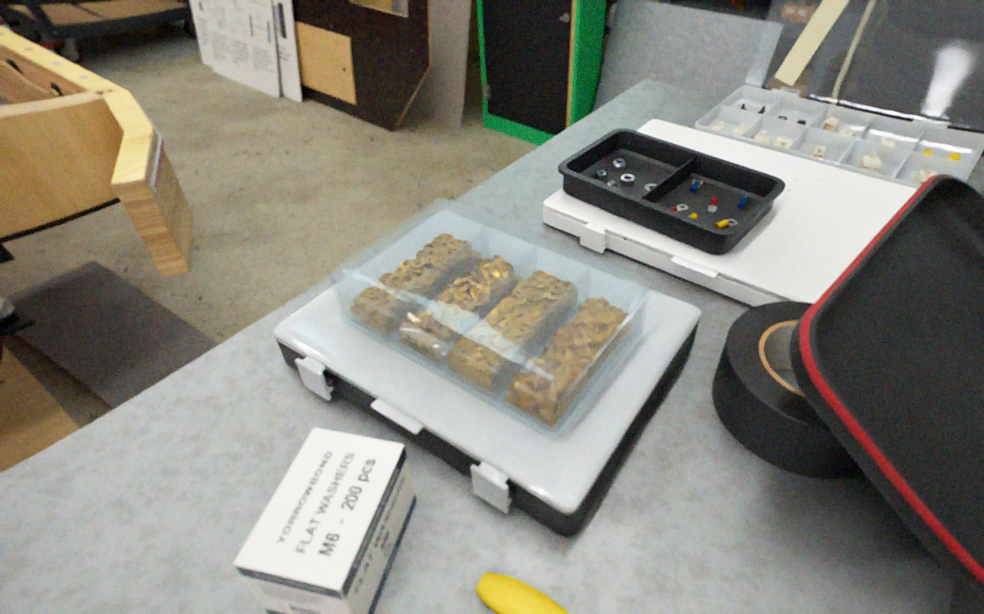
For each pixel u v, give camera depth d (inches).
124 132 40.49
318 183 94.04
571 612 12.58
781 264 19.83
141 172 36.26
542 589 12.94
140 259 79.40
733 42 82.22
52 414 59.31
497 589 12.51
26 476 15.38
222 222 85.89
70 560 13.73
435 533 13.92
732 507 14.34
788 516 14.15
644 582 13.03
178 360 63.80
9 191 43.02
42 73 49.72
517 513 14.27
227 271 77.25
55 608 13.05
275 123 110.65
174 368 62.93
